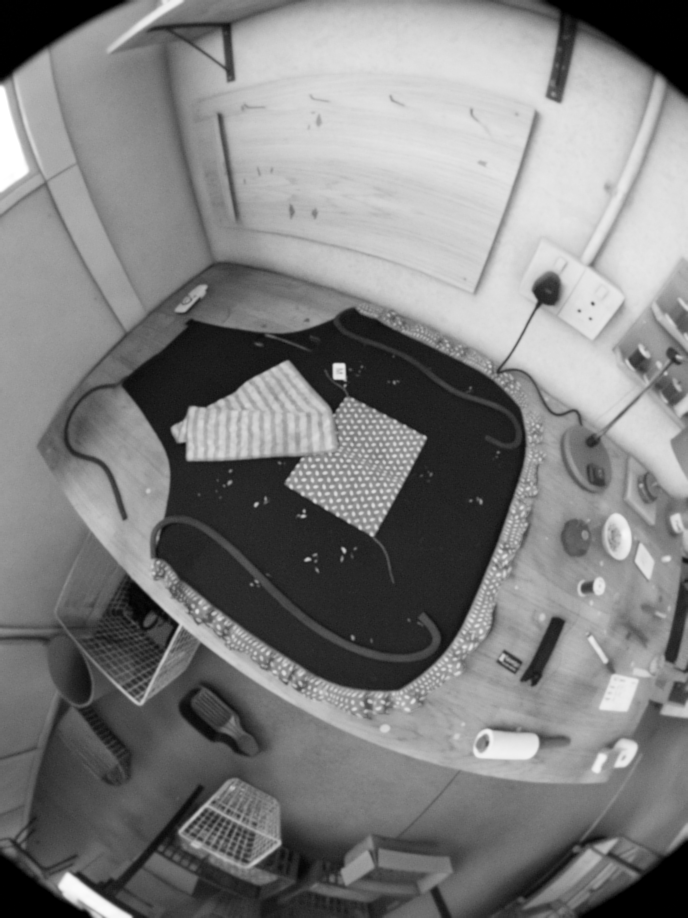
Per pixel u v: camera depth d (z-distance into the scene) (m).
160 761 0.750
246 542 0.427
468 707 0.326
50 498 0.629
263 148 0.363
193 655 1.002
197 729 0.808
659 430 0.400
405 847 0.531
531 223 0.305
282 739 0.870
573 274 0.306
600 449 0.477
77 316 0.487
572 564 0.409
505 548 0.423
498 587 0.399
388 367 0.560
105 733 0.734
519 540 0.410
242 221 0.575
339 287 0.669
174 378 0.549
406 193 0.368
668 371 0.299
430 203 0.365
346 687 0.345
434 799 0.711
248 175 0.439
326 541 0.430
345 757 0.839
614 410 0.469
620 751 0.191
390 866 0.388
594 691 0.304
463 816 0.635
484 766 0.274
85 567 0.863
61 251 0.342
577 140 0.127
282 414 0.483
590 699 0.298
